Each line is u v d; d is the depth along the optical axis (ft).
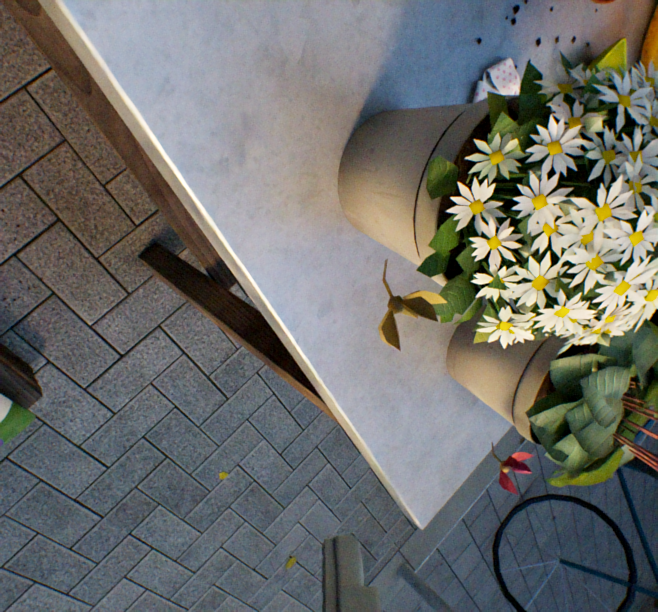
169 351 4.288
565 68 0.790
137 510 4.698
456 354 1.566
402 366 1.497
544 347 1.358
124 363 4.089
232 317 2.880
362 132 1.064
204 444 4.881
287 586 6.535
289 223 1.078
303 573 6.637
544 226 0.698
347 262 1.216
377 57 1.059
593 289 0.771
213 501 5.223
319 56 0.981
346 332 1.303
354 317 1.300
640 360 1.264
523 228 0.690
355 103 1.068
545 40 1.346
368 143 1.029
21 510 4.022
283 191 1.041
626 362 1.263
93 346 3.890
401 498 1.770
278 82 0.951
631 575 8.754
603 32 1.482
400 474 1.706
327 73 1.004
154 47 0.808
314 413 5.643
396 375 1.496
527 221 0.690
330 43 0.985
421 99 1.169
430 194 0.804
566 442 1.275
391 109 1.129
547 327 0.752
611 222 0.651
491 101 0.749
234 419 4.983
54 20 0.783
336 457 6.168
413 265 1.361
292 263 1.120
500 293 0.814
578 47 1.439
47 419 3.888
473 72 1.234
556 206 0.696
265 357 2.568
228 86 0.900
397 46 1.078
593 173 0.662
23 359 3.621
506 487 1.328
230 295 3.030
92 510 4.431
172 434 4.620
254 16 0.882
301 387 2.379
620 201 0.643
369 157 1.014
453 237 0.803
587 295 0.769
